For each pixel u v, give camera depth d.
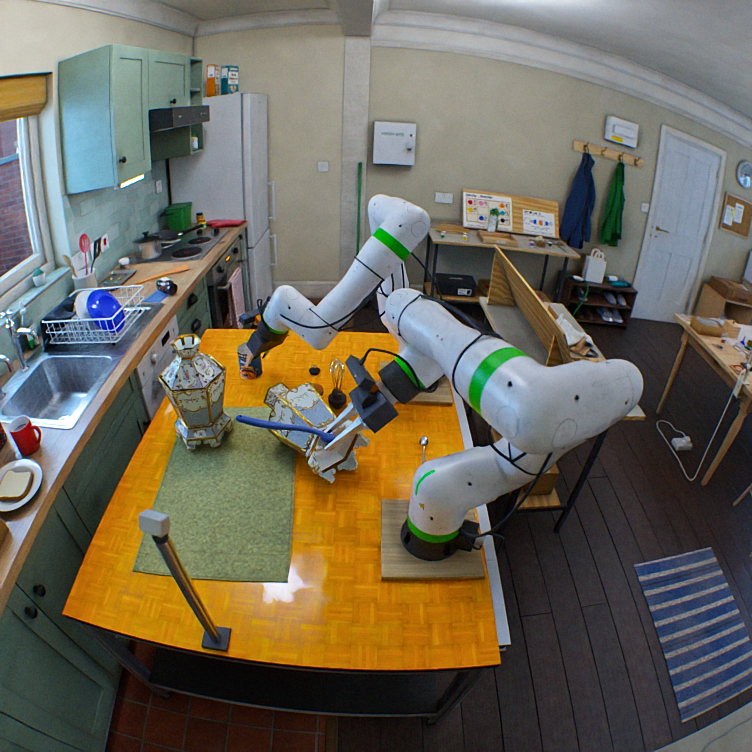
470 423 2.672
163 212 2.847
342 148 3.287
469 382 0.703
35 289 1.606
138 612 0.874
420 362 1.022
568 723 1.188
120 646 0.999
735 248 3.528
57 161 1.522
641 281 3.873
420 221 1.259
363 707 1.135
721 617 1.420
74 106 1.408
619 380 0.646
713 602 1.503
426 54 2.803
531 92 2.932
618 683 1.290
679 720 1.061
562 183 3.384
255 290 3.347
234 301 2.576
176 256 2.322
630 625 1.513
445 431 1.470
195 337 1.250
